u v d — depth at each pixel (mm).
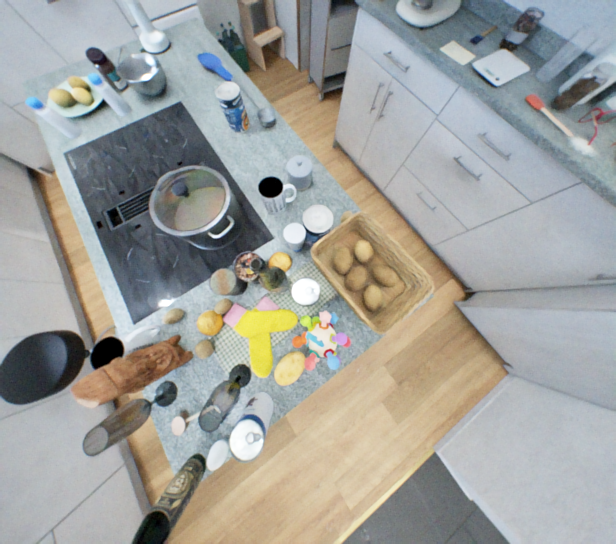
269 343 462
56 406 952
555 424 925
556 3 684
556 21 703
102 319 1359
